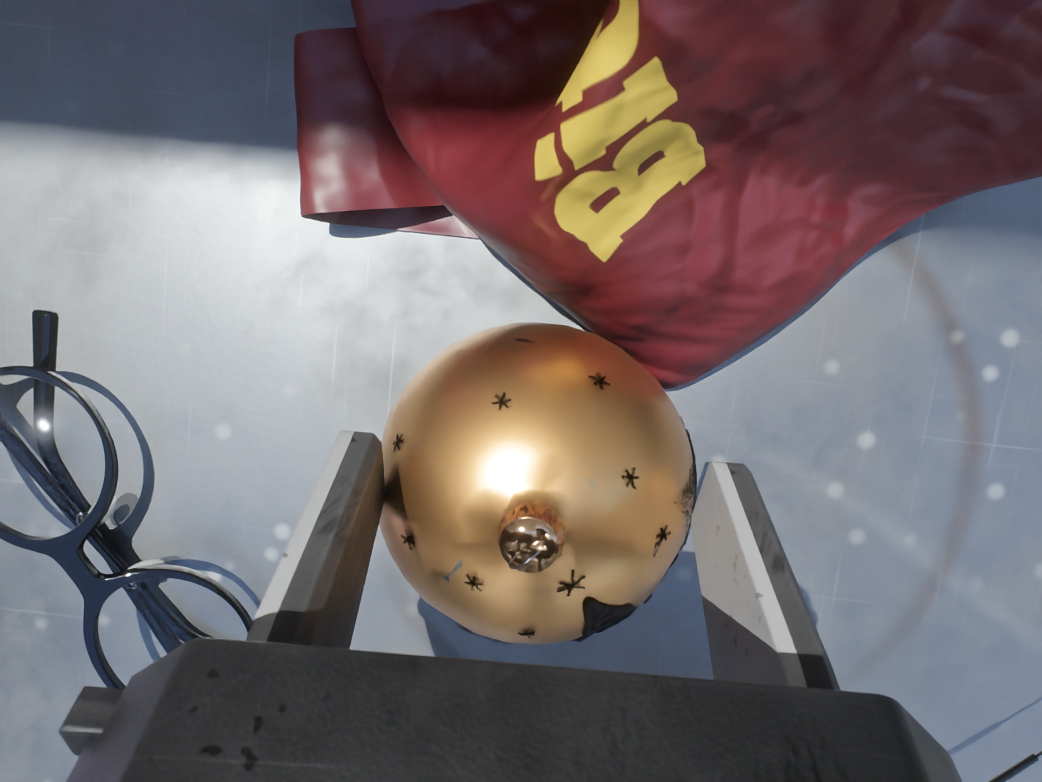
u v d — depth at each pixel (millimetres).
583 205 139
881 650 219
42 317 210
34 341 212
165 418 216
